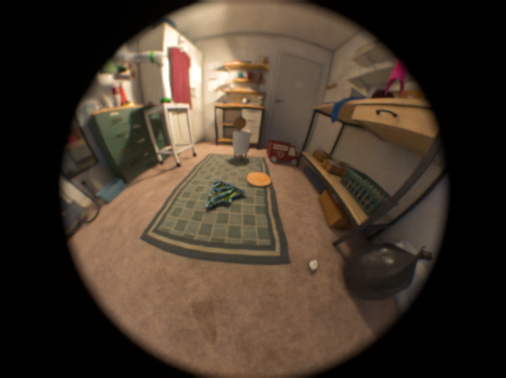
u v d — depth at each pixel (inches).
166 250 13.76
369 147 22.42
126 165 22.57
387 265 5.21
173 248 14.57
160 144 39.45
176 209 22.06
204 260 14.61
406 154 9.08
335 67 26.51
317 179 37.77
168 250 13.91
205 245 16.88
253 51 31.74
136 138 24.22
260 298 10.76
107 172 17.09
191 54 23.81
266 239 19.83
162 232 16.32
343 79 25.21
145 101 26.33
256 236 20.18
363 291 6.63
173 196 25.33
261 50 30.92
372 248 9.33
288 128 70.06
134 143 24.00
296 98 53.02
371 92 14.39
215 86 50.35
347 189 21.57
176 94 31.45
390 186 14.89
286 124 68.10
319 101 50.53
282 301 10.33
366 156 24.29
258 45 28.23
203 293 10.06
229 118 68.61
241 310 8.96
